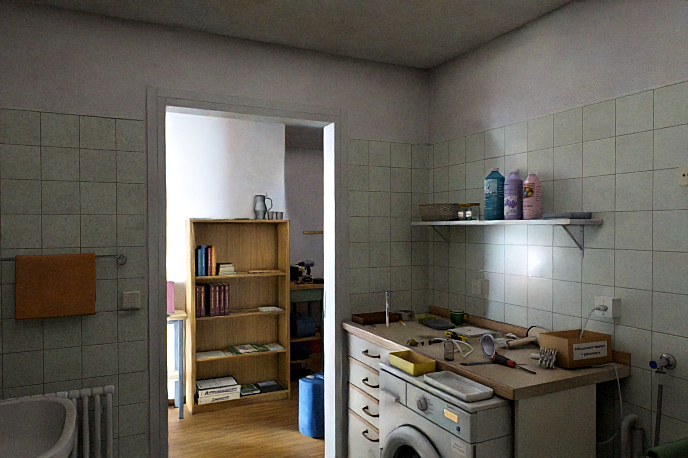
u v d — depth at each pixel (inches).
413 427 75.73
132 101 91.19
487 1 83.82
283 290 164.72
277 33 97.51
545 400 67.09
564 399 68.76
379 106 114.66
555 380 67.89
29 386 84.53
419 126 119.72
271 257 169.16
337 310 109.99
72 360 87.36
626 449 71.08
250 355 155.70
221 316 151.63
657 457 32.78
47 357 85.66
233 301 163.52
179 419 144.49
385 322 108.22
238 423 141.45
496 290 100.54
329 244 111.86
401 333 97.87
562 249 86.02
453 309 112.93
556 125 86.92
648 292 72.53
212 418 145.18
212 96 97.19
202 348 159.23
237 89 99.84
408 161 118.39
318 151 242.44
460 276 110.62
